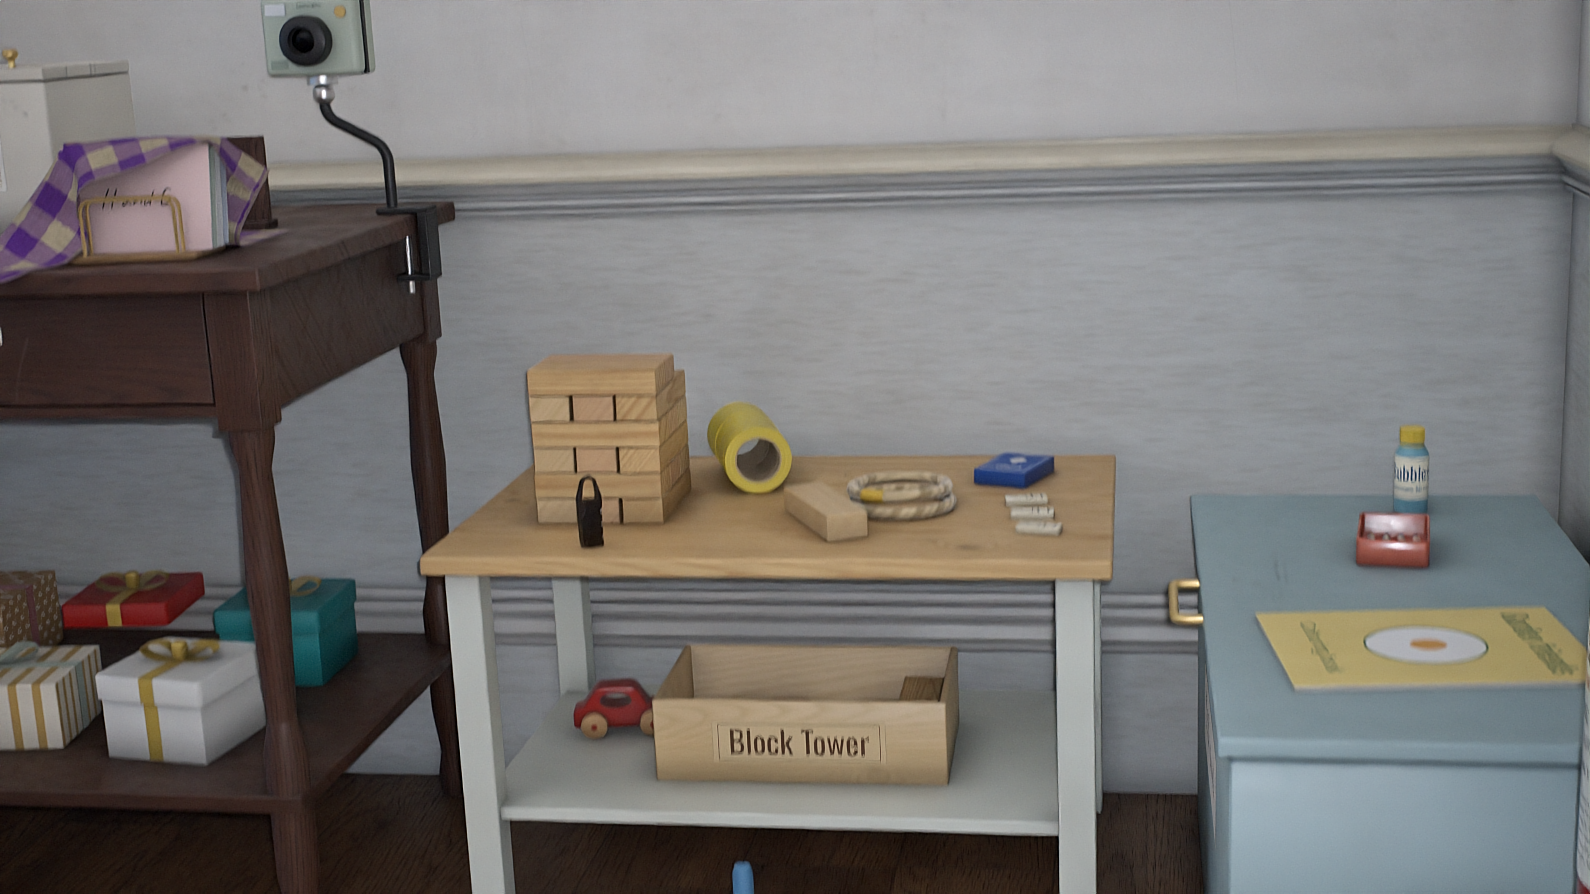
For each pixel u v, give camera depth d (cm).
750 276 255.2
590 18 251.0
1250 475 250.4
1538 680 174.5
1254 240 243.6
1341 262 242.5
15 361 207.7
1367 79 237.1
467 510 269.3
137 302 203.9
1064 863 214.2
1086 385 251.2
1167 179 242.4
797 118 249.5
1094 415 251.9
